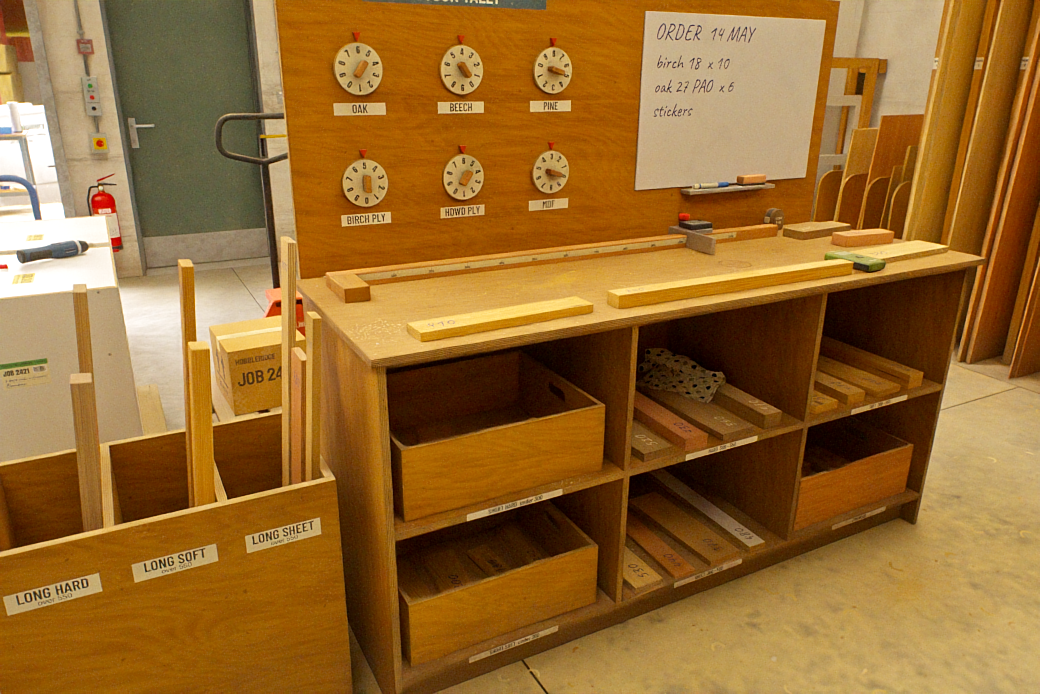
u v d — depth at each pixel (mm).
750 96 2433
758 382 2235
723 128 2421
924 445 2452
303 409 1680
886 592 2206
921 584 2242
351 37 1824
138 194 5466
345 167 1909
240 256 5921
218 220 5769
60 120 4986
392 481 1658
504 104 2057
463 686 1858
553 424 1732
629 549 2192
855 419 2625
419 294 1818
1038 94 3445
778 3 2381
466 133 2031
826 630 2054
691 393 2222
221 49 5435
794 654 1968
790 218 2687
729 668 1921
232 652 1603
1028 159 3568
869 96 5470
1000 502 2674
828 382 2292
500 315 1600
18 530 1694
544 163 2154
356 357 1572
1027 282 3756
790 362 2115
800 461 2149
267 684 1667
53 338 1960
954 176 3997
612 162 2272
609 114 2218
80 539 1388
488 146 2072
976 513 2606
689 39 2261
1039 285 3559
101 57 4987
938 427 3237
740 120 2443
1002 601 2172
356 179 1920
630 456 1910
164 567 1478
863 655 1967
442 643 1774
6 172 8427
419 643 1742
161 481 1810
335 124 1867
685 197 2440
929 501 2677
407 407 2010
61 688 1455
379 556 1655
